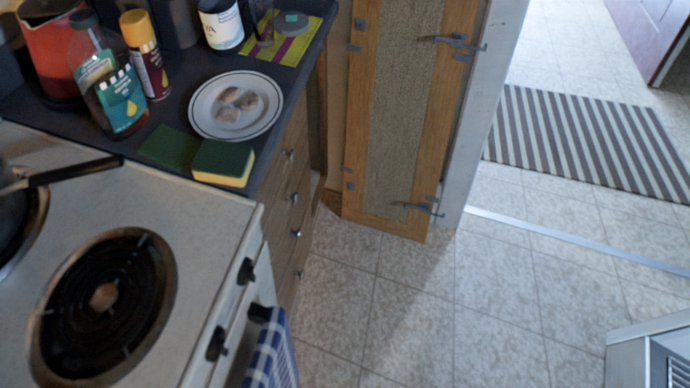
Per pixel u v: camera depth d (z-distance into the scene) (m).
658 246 1.414
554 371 1.162
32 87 0.921
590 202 1.548
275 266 0.962
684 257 1.384
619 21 2.357
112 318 0.533
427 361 1.190
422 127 1.202
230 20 0.909
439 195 1.410
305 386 1.160
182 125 0.807
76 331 0.524
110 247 0.607
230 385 0.647
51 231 0.643
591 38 2.329
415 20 1.047
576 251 1.410
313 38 1.011
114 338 0.515
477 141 1.234
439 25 1.031
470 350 1.206
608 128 1.813
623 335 1.144
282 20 1.049
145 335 0.533
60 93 0.835
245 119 0.803
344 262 1.420
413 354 1.204
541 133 1.810
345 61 1.261
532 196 1.578
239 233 0.624
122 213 0.661
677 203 1.530
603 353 1.190
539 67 2.159
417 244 1.455
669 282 1.327
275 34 1.029
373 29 1.102
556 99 1.966
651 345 1.060
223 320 0.599
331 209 1.581
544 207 1.540
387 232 1.483
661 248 1.409
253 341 0.735
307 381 1.168
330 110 1.403
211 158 0.701
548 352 1.195
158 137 0.774
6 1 0.894
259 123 0.781
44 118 0.841
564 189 1.595
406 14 1.048
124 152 0.760
